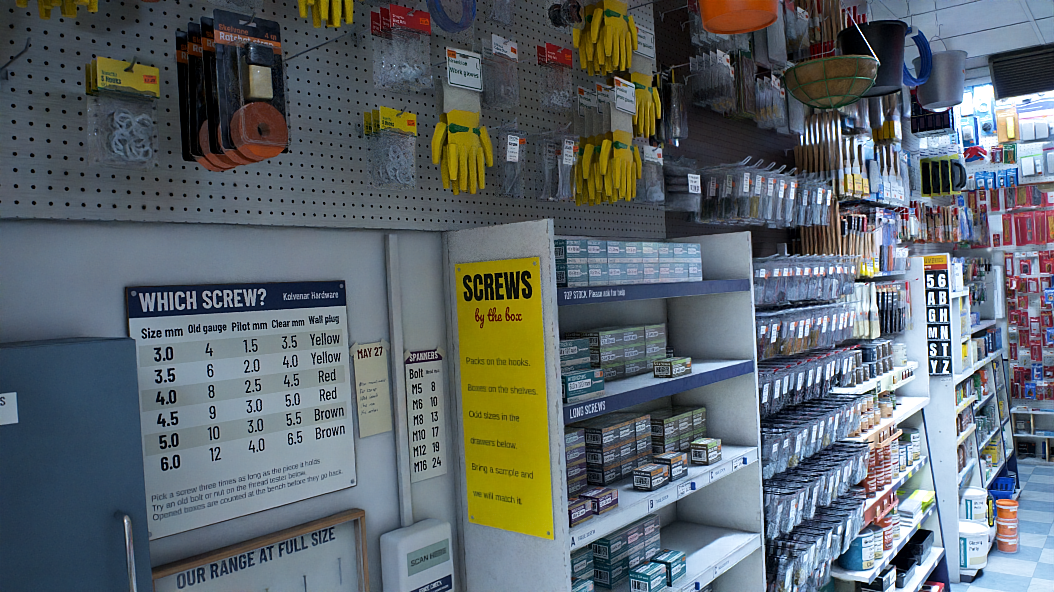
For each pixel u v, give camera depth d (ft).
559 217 7.237
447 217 6.120
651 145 7.794
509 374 5.722
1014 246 23.942
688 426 8.007
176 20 4.462
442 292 6.140
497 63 6.363
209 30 3.982
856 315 11.370
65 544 3.339
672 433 7.763
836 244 10.875
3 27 3.753
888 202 12.586
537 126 7.034
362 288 5.536
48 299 3.948
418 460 5.862
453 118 5.537
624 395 6.157
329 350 5.259
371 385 5.547
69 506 3.361
